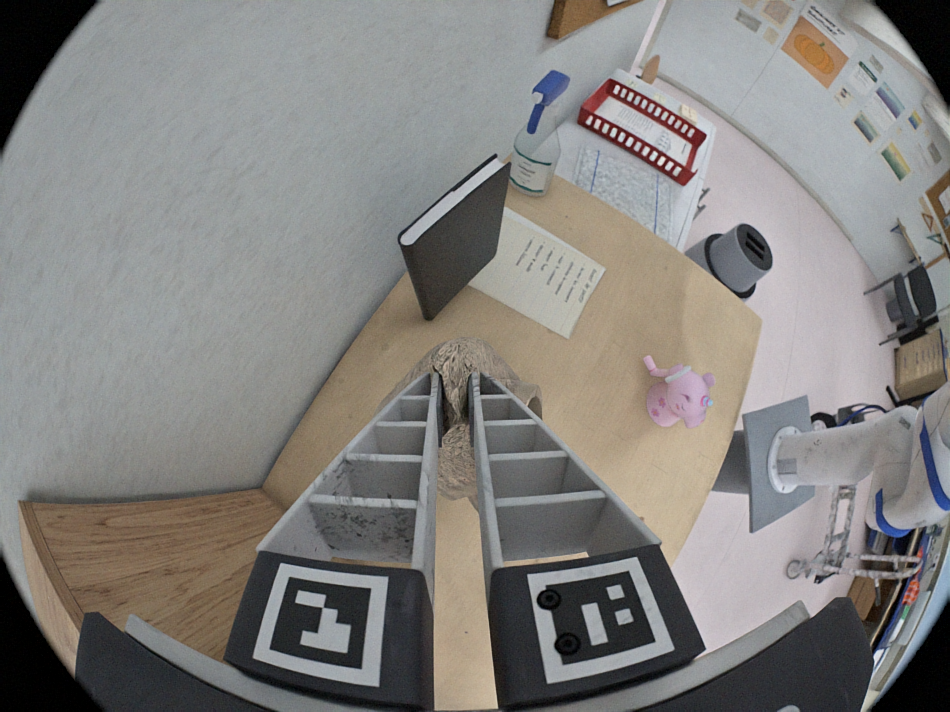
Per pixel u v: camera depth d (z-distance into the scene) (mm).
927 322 1298
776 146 1962
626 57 971
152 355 181
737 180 1902
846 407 1151
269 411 394
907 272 1347
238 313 262
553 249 567
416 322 520
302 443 462
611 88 827
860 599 937
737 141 2062
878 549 1087
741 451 536
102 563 93
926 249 1081
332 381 489
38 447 71
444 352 111
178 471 253
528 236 570
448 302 525
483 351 149
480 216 387
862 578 1065
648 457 490
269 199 225
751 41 1286
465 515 455
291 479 447
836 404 1517
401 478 73
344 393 486
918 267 1183
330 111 220
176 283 179
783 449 444
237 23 93
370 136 285
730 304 572
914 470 135
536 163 509
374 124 277
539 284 548
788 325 1618
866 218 1641
